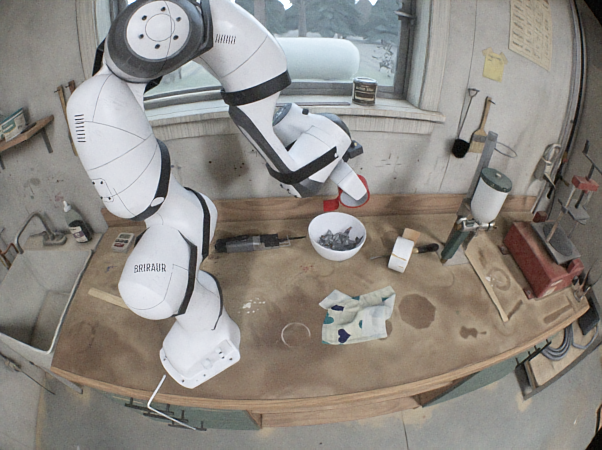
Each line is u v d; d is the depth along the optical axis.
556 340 1.139
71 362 0.558
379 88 0.805
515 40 0.534
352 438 1.106
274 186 0.940
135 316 0.702
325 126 0.509
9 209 0.899
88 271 0.819
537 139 0.793
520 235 0.769
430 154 0.868
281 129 0.562
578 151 0.746
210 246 0.916
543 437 0.699
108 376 0.551
